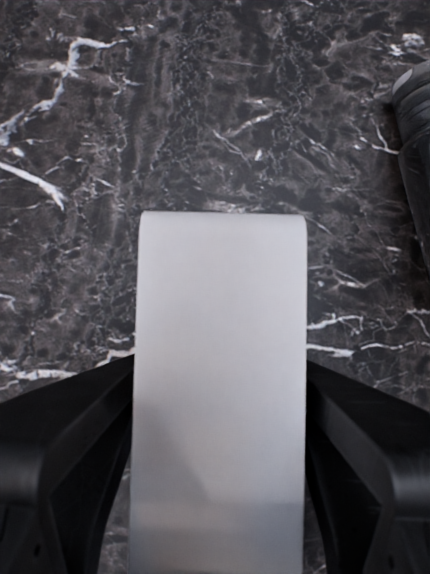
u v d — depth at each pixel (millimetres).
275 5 183
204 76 181
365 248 175
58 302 173
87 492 100
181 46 182
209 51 181
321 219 176
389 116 179
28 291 174
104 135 179
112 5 183
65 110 179
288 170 178
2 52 181
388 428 78
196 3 183
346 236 175
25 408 84
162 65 181
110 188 177
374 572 72
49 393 93
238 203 176
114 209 176
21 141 178
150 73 181
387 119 179
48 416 81
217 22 182
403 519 65
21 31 182
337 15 183
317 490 104
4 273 174
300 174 177
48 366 171
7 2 183
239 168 178
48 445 70
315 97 180
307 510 167
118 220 176
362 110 180
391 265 175
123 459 114
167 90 180
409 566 59
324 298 174
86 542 92
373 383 171
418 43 182
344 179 177
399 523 65
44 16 183
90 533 93
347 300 174
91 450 110
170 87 180
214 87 180
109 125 179
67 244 175
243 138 179
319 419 101
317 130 179
